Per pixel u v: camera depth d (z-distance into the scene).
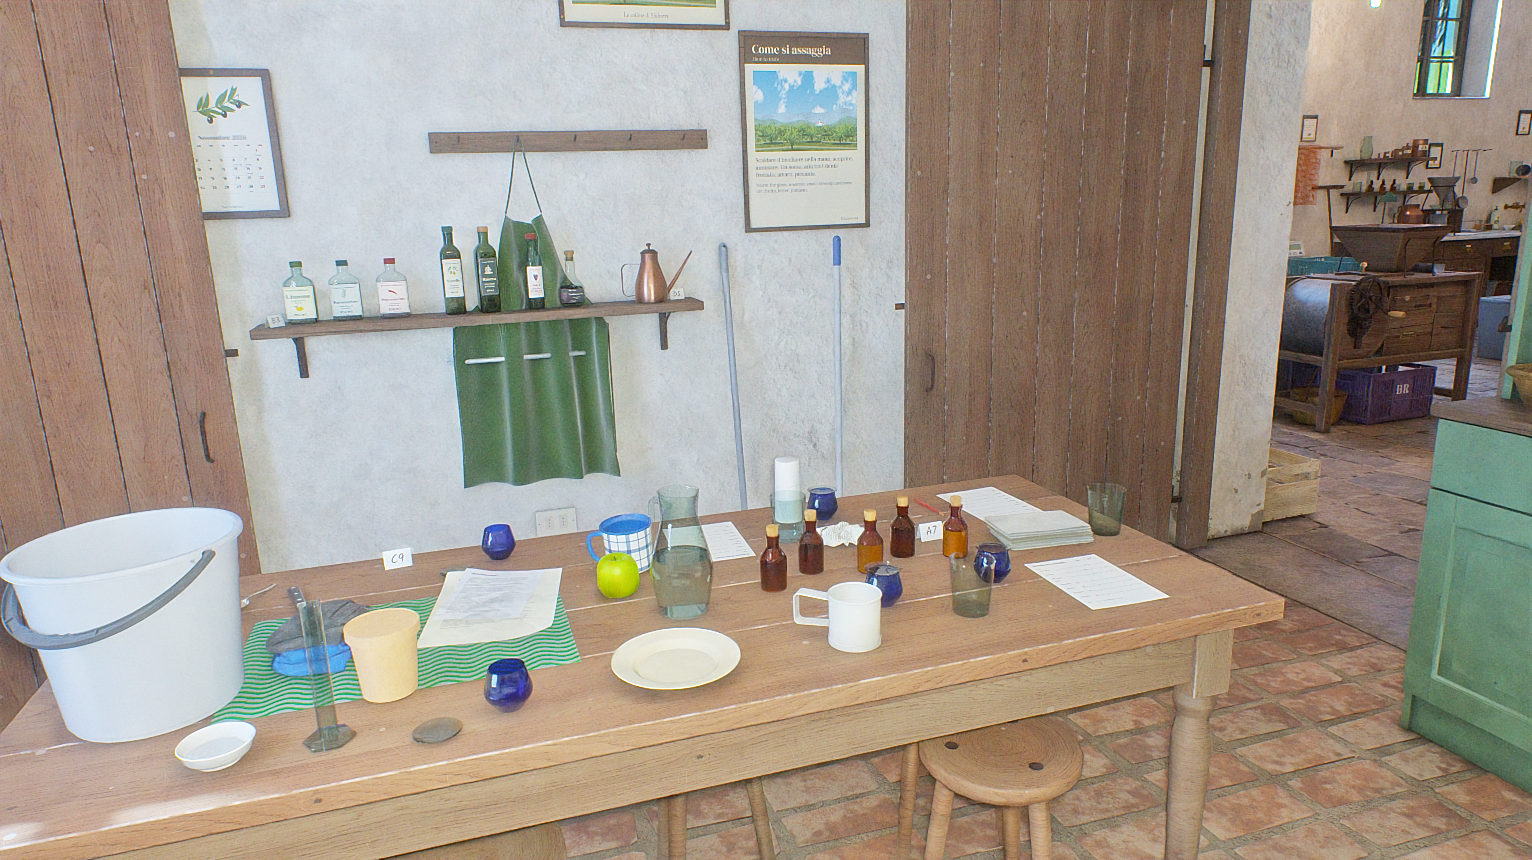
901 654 1.428
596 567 1.810
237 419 2.833
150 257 2.576
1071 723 2.630
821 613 1.577
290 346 2.835
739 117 3.099
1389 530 3.988
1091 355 3.527
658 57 2.981
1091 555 1.785
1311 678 2.821
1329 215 8.991
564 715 1.289
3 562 1.232
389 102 2.778
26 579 1.172
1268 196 3.675
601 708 1.304
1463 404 2.333
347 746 1.231
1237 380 3.821
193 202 2.583
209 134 2.648
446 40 2.788
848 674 1.374
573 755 1.241
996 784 1.604
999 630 1.496
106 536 1.395
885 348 3.436
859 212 3.286
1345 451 5.164
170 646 1.249
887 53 3.205
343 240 2.818
